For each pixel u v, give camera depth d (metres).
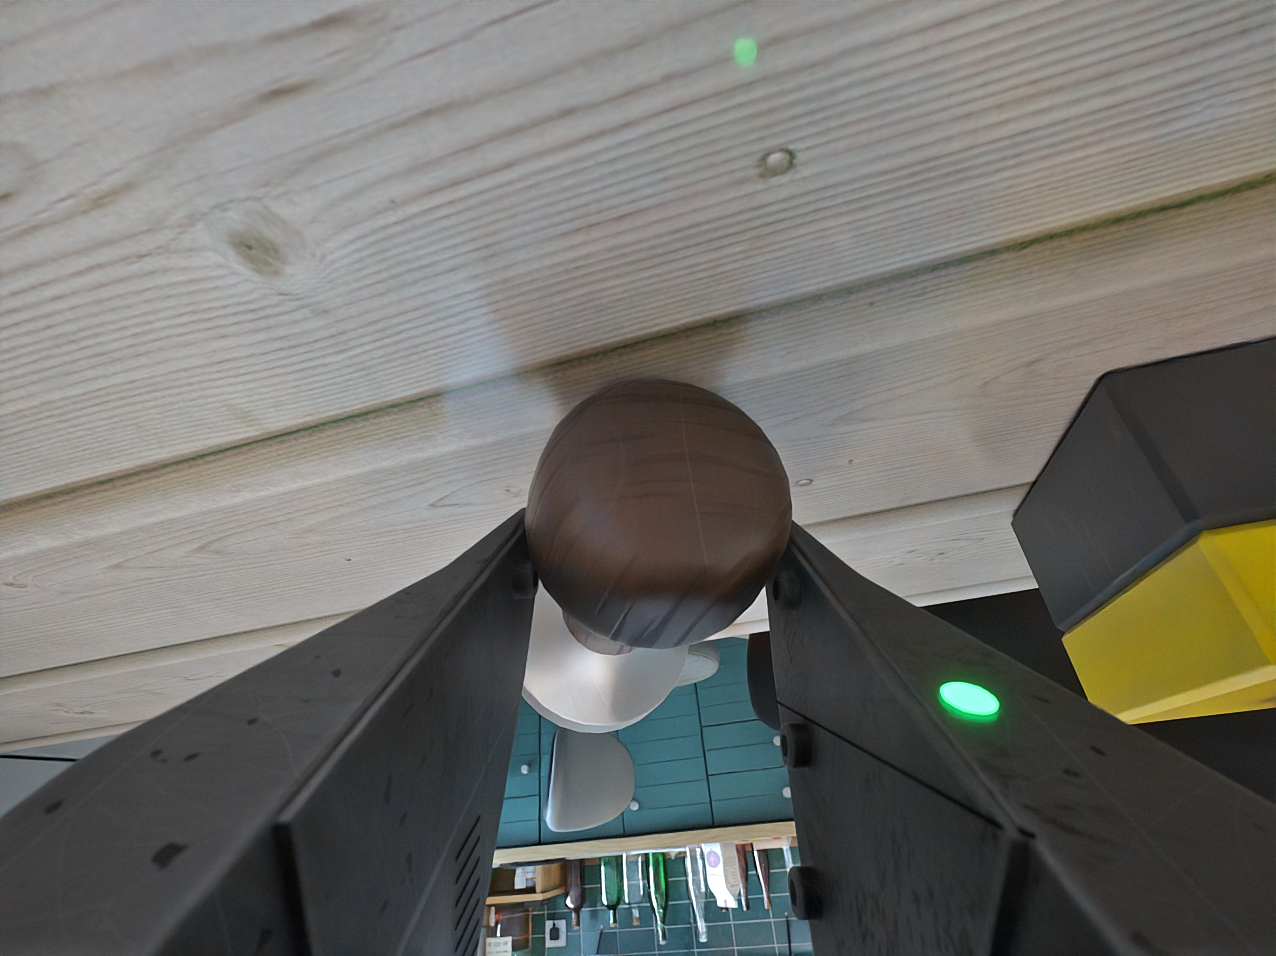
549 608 0.137
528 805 2.088
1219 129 0.070
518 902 2.221
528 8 0.054
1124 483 0.109
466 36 0.055
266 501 0.123
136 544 0.134
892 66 0.061
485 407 0.103
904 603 0.071
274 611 0.177
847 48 0.059
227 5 0.052
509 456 0.117
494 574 0.082
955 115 0.066
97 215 0.067
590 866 2.451
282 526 0.133
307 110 0.060
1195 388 0.103
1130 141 0.070
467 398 0.100
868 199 0.074
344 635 0.063
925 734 0.050
